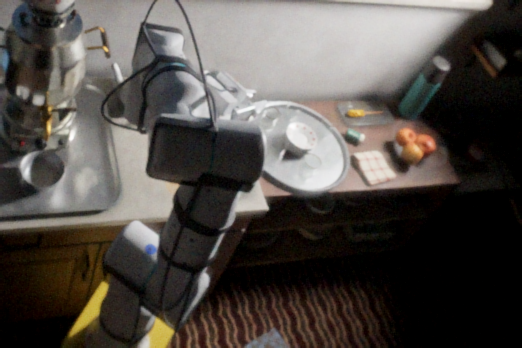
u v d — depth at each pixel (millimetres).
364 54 2153
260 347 2068
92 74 1907
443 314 2344
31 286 1750
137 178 1660
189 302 1173
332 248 2324
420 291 2391
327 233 2290
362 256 2439
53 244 1619
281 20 1936
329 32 2029
